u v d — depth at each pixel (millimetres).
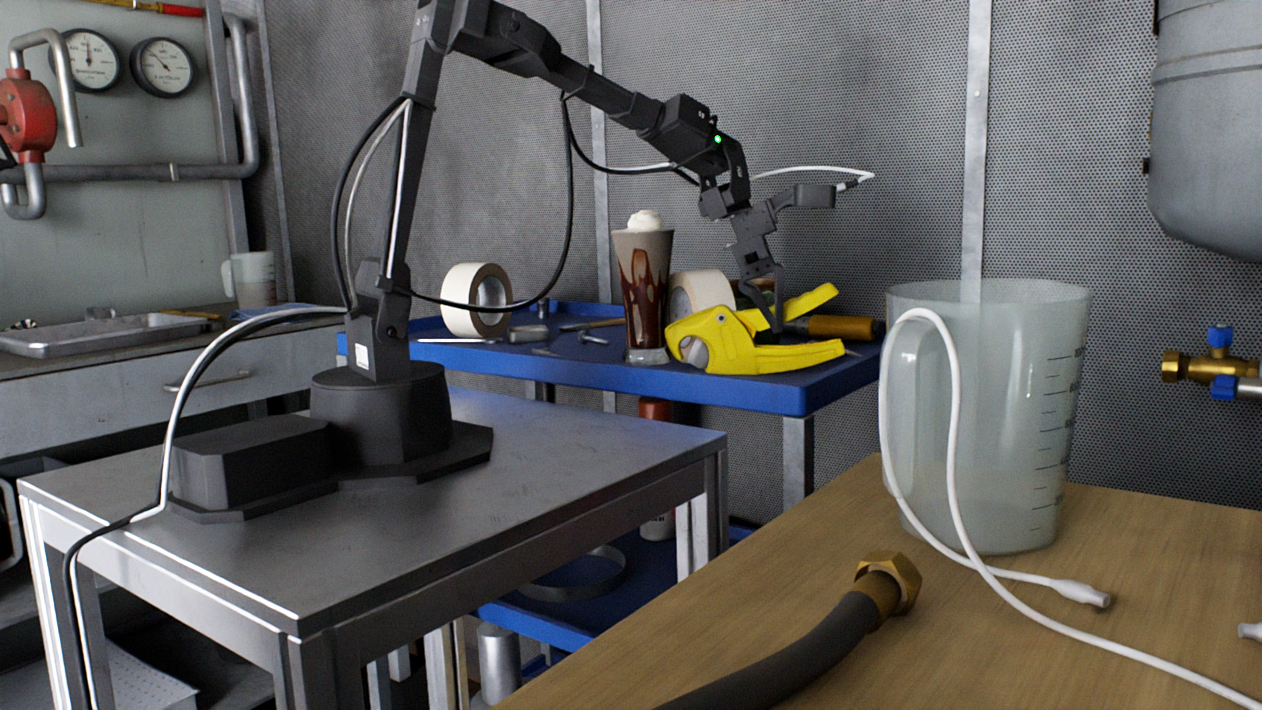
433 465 804
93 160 1919
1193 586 493
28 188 1663
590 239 1637
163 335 1607
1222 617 458
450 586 639
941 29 1212
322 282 2151
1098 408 1176
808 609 482
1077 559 532
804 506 634
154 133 2015
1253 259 824
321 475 774
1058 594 489
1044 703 390
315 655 555
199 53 2081
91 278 1935
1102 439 1179
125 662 1825
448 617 640
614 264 1614
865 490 661
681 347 1150
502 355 1152
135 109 1978
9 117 1611
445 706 1236
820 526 596
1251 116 749
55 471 858
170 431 714
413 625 616
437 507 723
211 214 2135
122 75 1951
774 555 553
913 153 1262
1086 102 1124
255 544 660
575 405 1729
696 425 1566
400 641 609
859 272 1340
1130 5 1078
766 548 564
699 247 1500
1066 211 1159
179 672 1891
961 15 1194
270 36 2107
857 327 1233
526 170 1701
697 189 1483
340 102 1995
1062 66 1133
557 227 1679
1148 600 479
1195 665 415
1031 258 1193
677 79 1470
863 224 1324
